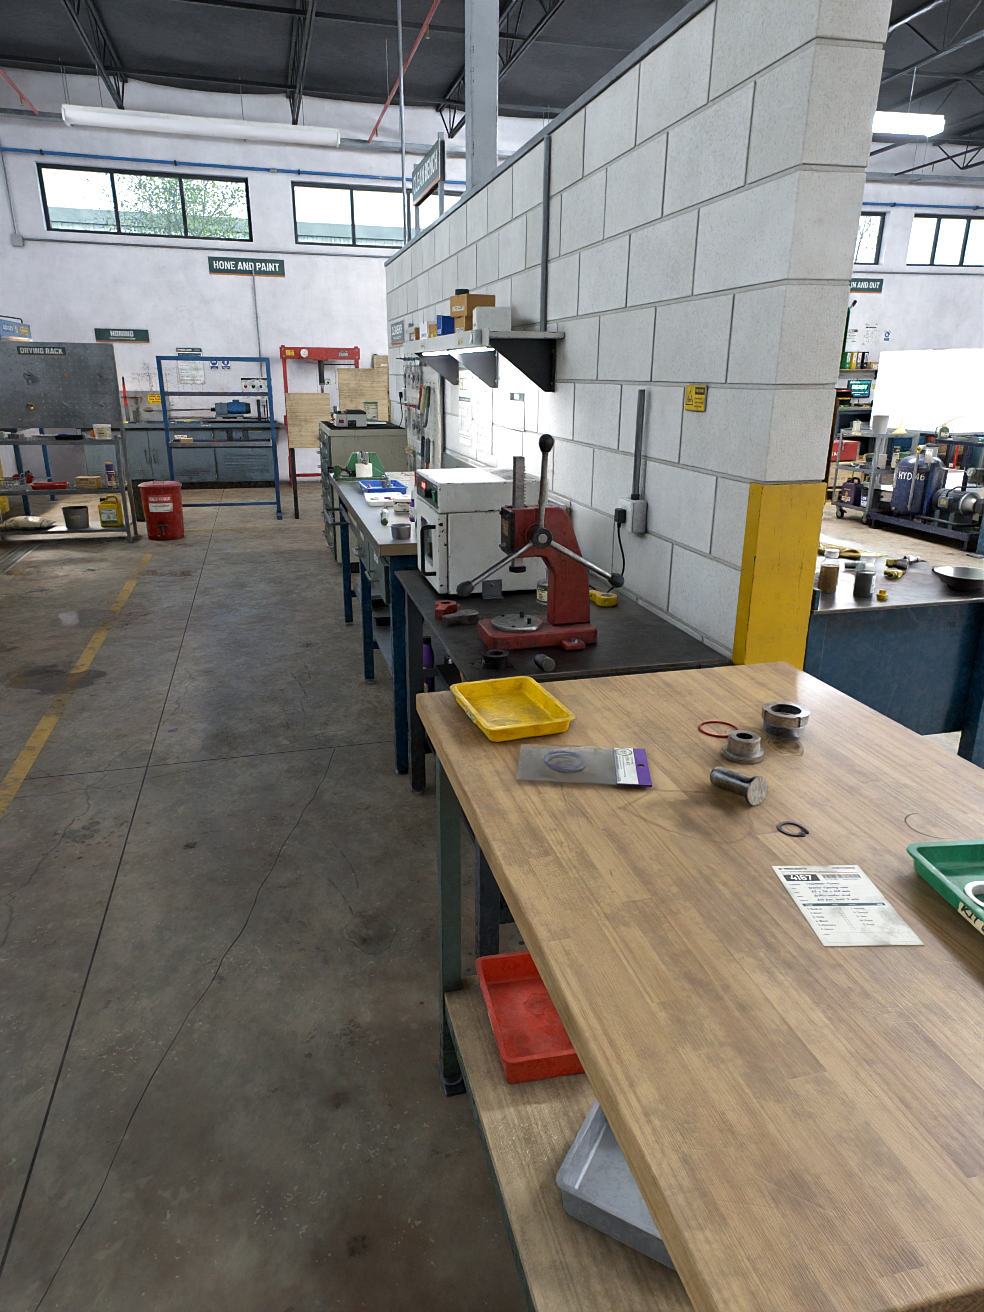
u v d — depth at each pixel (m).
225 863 2.577
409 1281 1.413
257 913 2.342
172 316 10.479
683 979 0.837
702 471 2.086
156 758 3.270
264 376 10.940
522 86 9.652
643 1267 1.200
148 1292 1.401
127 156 9.890
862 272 12.556
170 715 3.676
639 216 2.314
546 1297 1.162
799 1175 0.639
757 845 1.073
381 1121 1.702
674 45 2.077
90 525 7.393
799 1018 0.789
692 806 1.167
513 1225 1.255
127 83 9.694
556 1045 1.574
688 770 1.273
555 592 2.044
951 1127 0.681
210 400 10.865
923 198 12.478
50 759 3.262
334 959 2.160
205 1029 1.936
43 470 10.632
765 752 1.335
